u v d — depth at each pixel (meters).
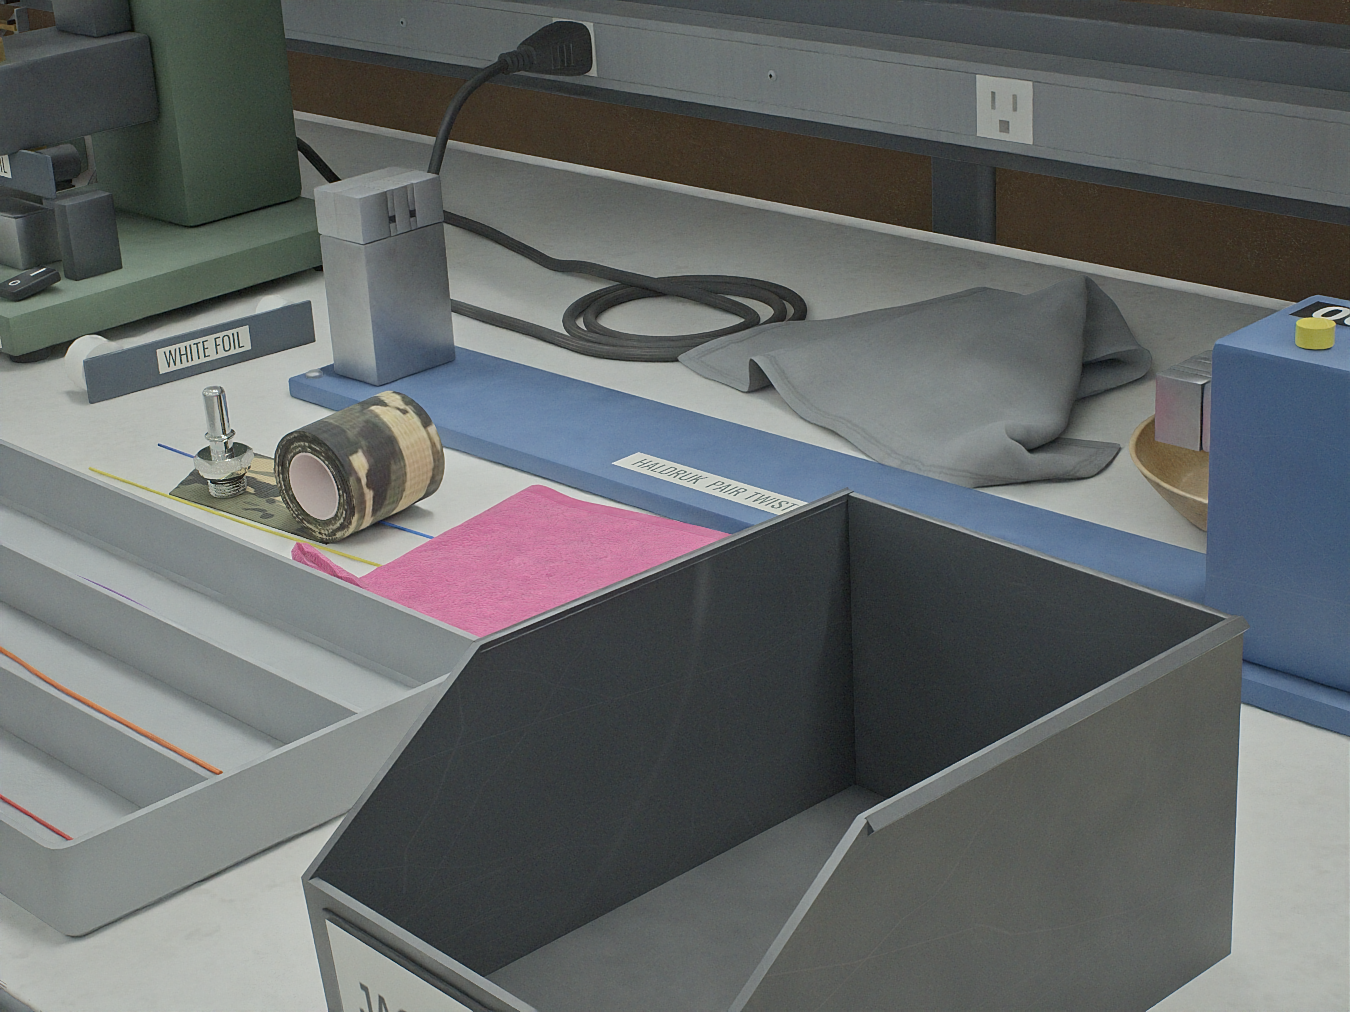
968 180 1.363
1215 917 0.645
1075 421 1.044
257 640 0.870
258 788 0.725
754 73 1.269
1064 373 1.038
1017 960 0.586
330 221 1.093
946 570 0.690
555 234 1.370
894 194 1.419
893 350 1.083
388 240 1.091
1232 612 0.792
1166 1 1.248
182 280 1.242
